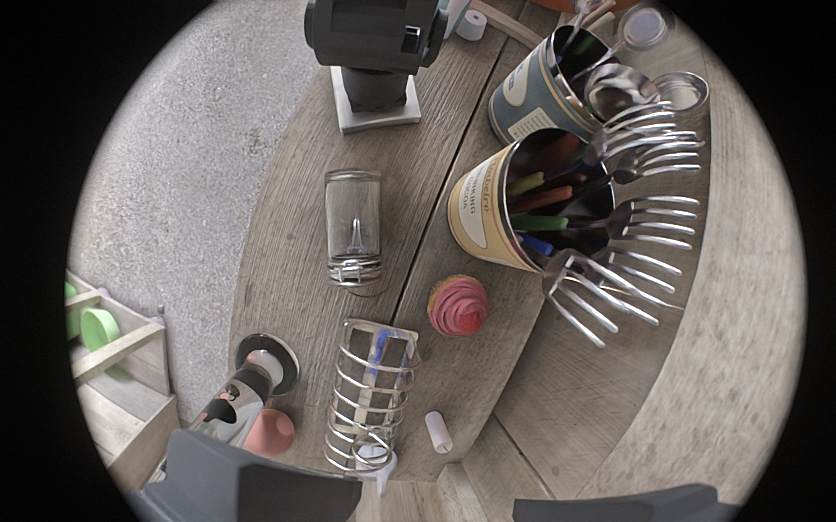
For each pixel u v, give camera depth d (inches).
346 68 4.98
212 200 30.69
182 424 36.77
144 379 29.60
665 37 3.13
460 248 10.20
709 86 3.01
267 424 8.14
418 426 11.94
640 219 9.51
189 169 27.57
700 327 3.66
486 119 9.05
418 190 9.22
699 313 3.75
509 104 7.19
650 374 7.42
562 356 12.37
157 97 19.77
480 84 8.55
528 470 11.22
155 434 25.97
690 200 3.21
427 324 10.65
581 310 12.09
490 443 15.08
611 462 4.58
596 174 6.05
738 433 2.11
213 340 36.13
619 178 4.94
